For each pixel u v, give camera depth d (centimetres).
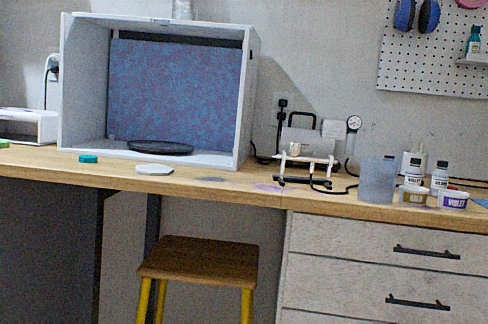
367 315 101.6
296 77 151.9
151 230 157.7
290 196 96.3
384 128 151.1
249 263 125.6
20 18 160.0
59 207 143.2
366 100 150.4
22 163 104.7
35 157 113.6
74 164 109.2
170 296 169.9
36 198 129.3
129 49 146.4
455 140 149.0
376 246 98.9
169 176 105.3
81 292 109.0
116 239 168.9
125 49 146.6
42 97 163.6
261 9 149.8
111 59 147.6
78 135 134.1
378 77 146.7
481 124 147.3
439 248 97.4
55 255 144.2
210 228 163.9
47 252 139.0
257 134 156.4
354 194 104.4
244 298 115.9
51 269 142.7
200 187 98.3
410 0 135.8
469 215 93.9
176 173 109.7
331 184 111.8
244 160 139.3
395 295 100.2
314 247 100.6
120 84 148.6
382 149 152.2
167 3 153.1
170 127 148.8
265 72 152.8
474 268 97.2
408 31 138.7
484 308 98.3
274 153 156.8
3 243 116.1
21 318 128.4
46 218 136.1
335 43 148.7
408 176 110.0
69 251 153.6
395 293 100.1
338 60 149.4
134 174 103.9
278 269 163.2
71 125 129.2
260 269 164.0
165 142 141.3
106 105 151.4
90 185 101.2
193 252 130.0
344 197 100.1
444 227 93.4
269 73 152.7
